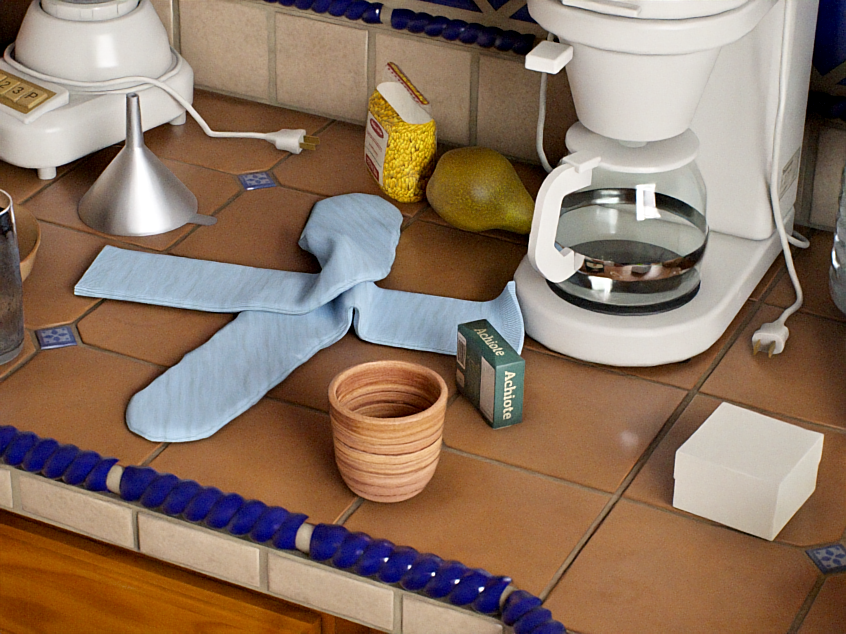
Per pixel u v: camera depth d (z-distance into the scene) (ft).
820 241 6.573
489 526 5.259
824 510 5.343
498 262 6.417
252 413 5.674
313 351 5.915
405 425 5.143
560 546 5.194
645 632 4.910
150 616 5.713
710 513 5.285
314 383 5.809
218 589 5.613
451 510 5.314
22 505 5.638
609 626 4.926
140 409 5.630
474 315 6.083
